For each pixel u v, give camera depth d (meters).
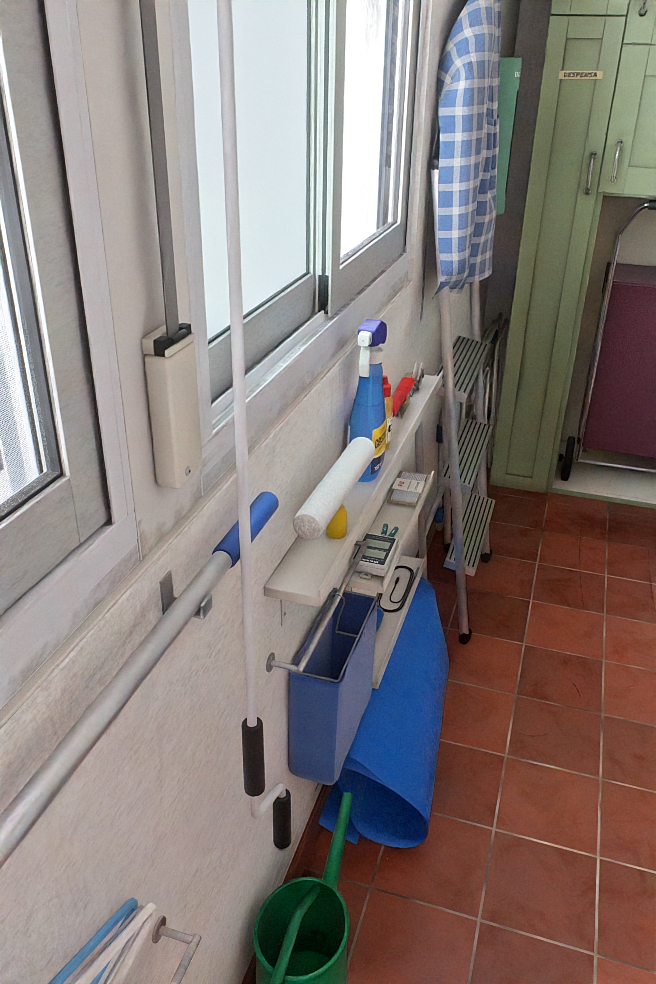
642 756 1.774
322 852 1.547
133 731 0.751
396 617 1.753
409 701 1.650
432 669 1.777
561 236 2.424
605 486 2.838
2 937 0.597
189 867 0.953
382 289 1.452
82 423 0.619
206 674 0.905
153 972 0.898
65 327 0.579
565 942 1.400
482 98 1.570
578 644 2.105
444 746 1.788
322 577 1.064
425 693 1.705
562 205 2.384
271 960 1.332
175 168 0.677
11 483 0.648
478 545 2.099
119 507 0.679
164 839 0.866
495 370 2.729
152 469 0.725
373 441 1.264
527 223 2.429
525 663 2.036
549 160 2.340
